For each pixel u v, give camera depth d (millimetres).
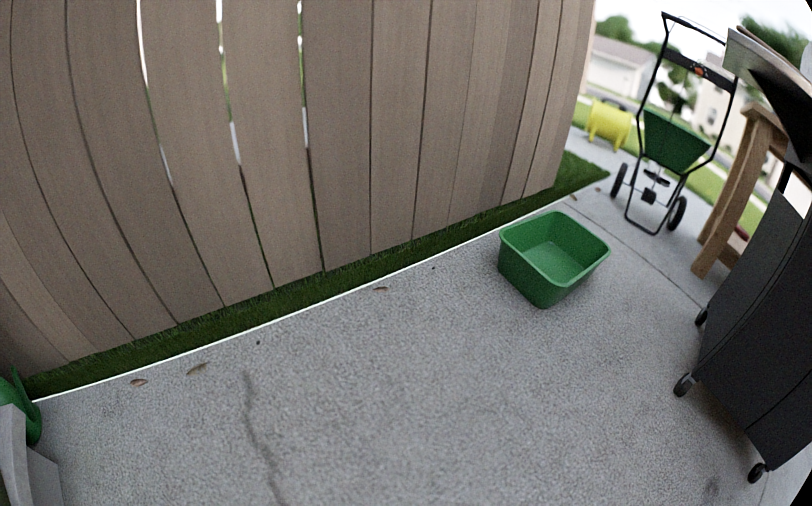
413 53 566
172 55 328
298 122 539
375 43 511
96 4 178
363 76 543
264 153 536
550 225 970
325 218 700
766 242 308
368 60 526
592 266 718
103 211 378
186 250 539
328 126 570
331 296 779
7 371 236
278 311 710
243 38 385
